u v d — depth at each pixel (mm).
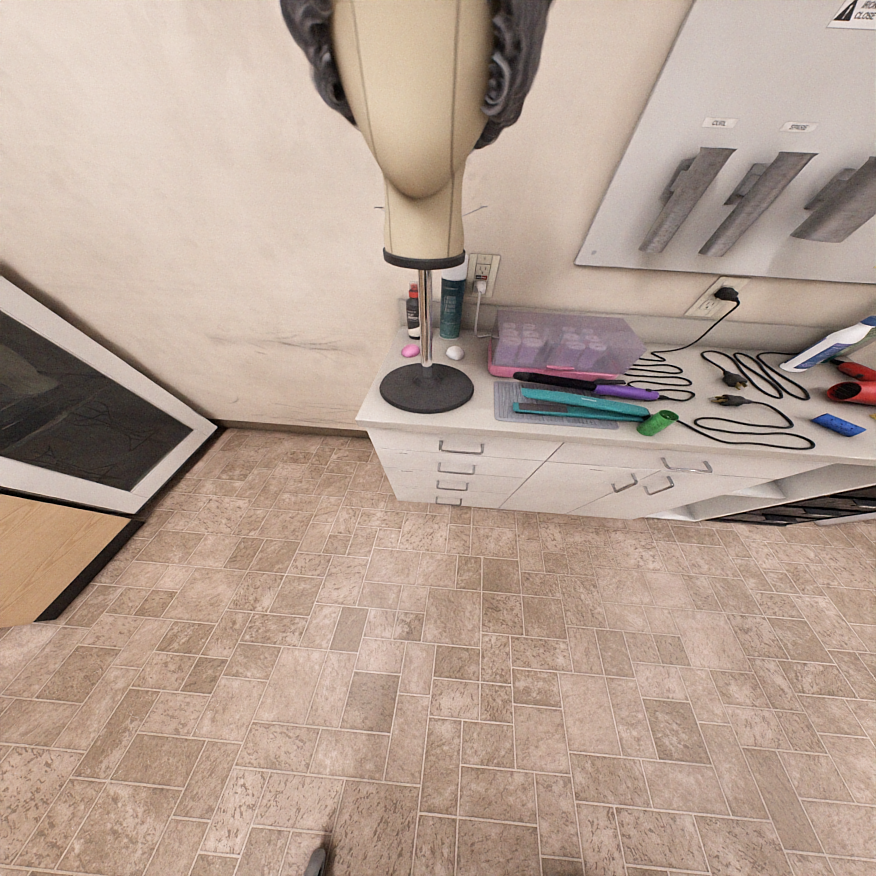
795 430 554
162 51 406
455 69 191
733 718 824
